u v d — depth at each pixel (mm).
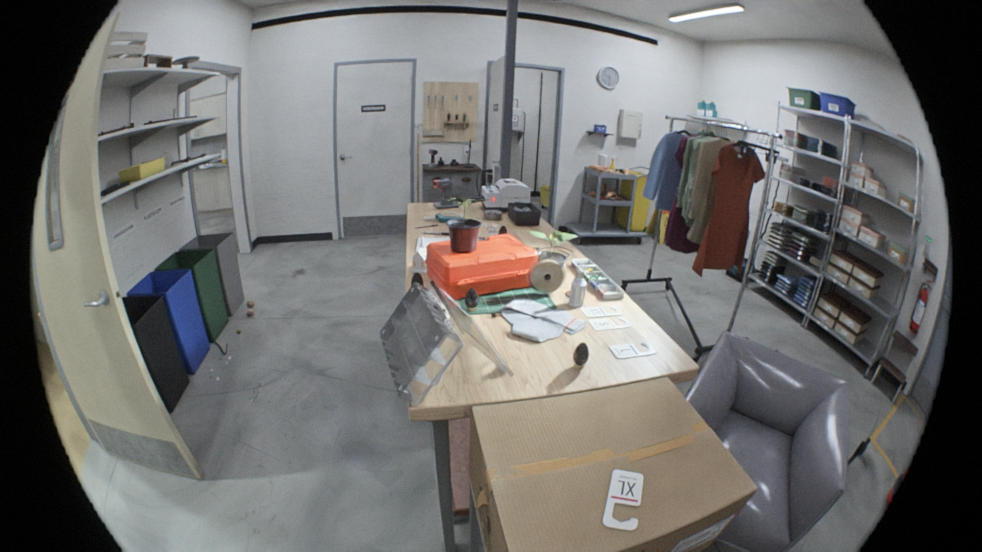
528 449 673
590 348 1011
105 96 1112
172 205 2242
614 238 4936
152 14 1282
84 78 480
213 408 1714
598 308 1218
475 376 889
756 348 1302
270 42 3305
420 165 4308
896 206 1604
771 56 3082
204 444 1457
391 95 3911
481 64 3956
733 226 2321
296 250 4072
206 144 5315
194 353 1972
